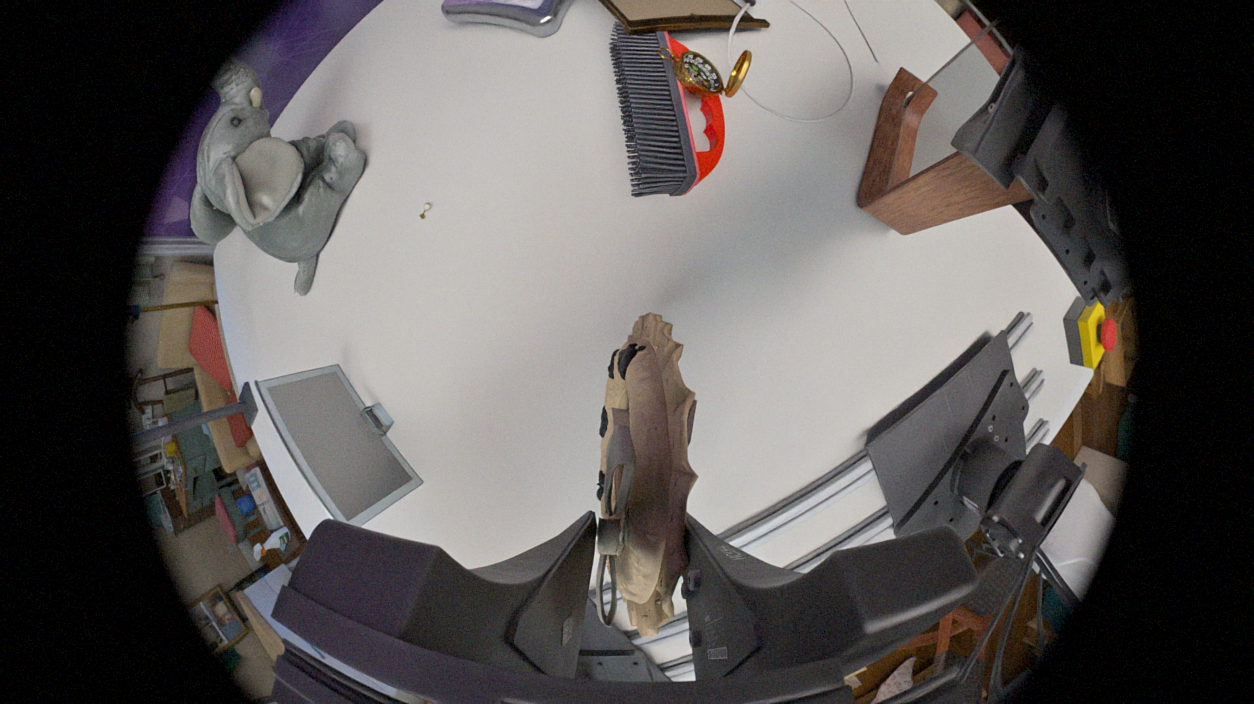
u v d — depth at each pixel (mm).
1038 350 245
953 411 251
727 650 62
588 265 304
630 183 289
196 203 148
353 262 336
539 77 283
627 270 300
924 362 275
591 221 298
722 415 307
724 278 291
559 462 333
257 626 637
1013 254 238
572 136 289
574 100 283
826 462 300
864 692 1322
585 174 293
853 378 287
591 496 333
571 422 325
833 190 267
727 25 225
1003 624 1136
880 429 289
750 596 56
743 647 53
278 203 215
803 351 290
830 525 308
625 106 252
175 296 611
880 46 226
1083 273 55
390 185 318
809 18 235
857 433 293
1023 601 1093
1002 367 236
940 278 261
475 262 316
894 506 271
